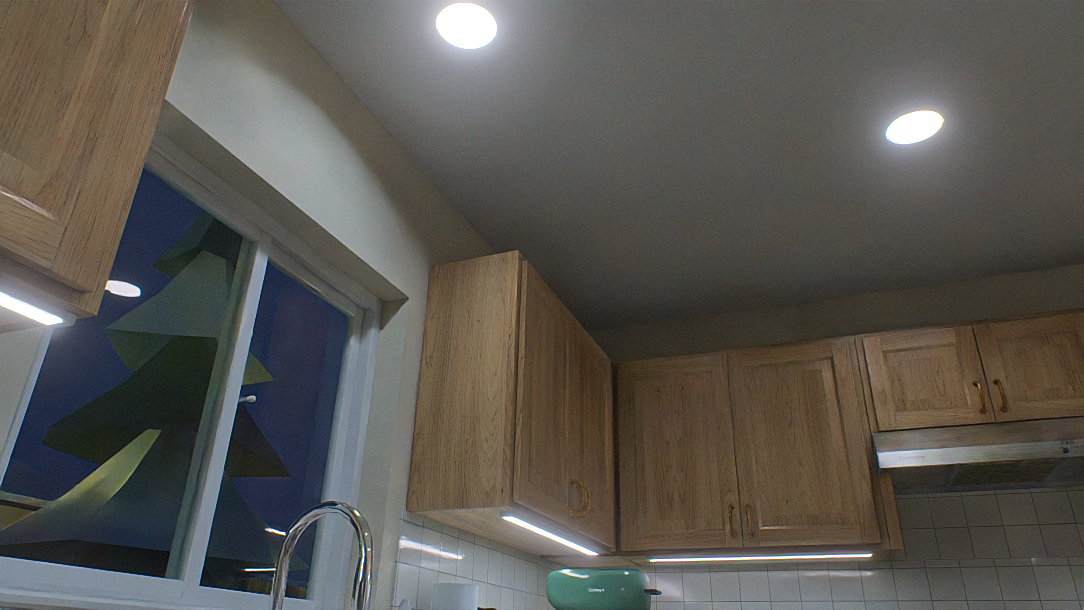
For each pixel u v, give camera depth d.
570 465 2.355
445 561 2.180
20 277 0.823
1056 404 2.403
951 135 2.196
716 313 3.332
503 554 2.547
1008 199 2.483
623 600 2.110
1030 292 2.879
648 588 2.154
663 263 2.933
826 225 2.655
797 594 2.740
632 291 3.158
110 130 0.936
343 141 2.010
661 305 3.273
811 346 2.779
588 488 2.365
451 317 2.243
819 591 2.718
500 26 1.855
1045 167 2.322
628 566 3.009
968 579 2.564
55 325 0.900
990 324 2.577
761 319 3.241
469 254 2.656
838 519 2.506
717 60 1.949
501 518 2.093
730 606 2.808
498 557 2.508
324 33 1.899
